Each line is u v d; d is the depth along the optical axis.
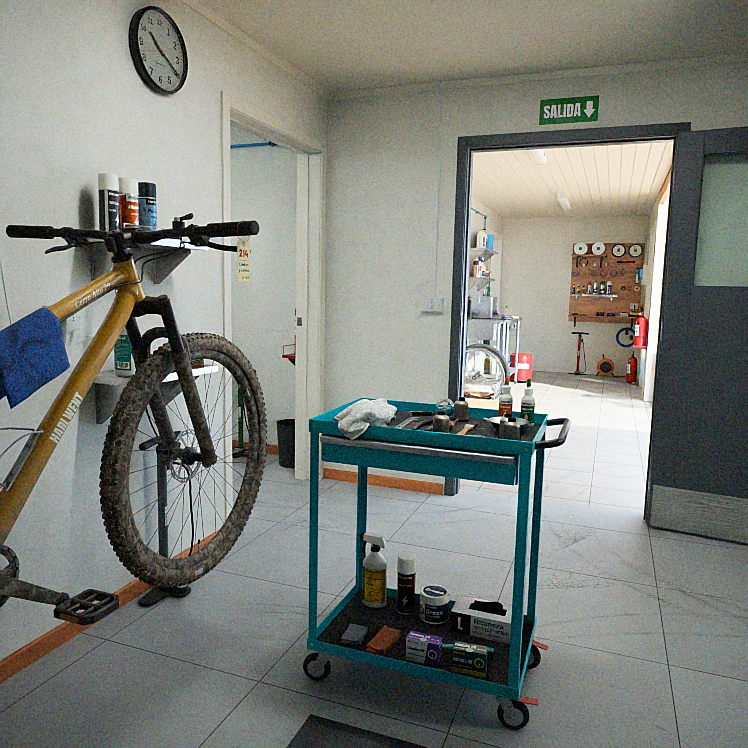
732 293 3.075
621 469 4.485
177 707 1.859
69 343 2.127
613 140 3.327
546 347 9.896
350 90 3.736
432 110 3.612
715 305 3.115
